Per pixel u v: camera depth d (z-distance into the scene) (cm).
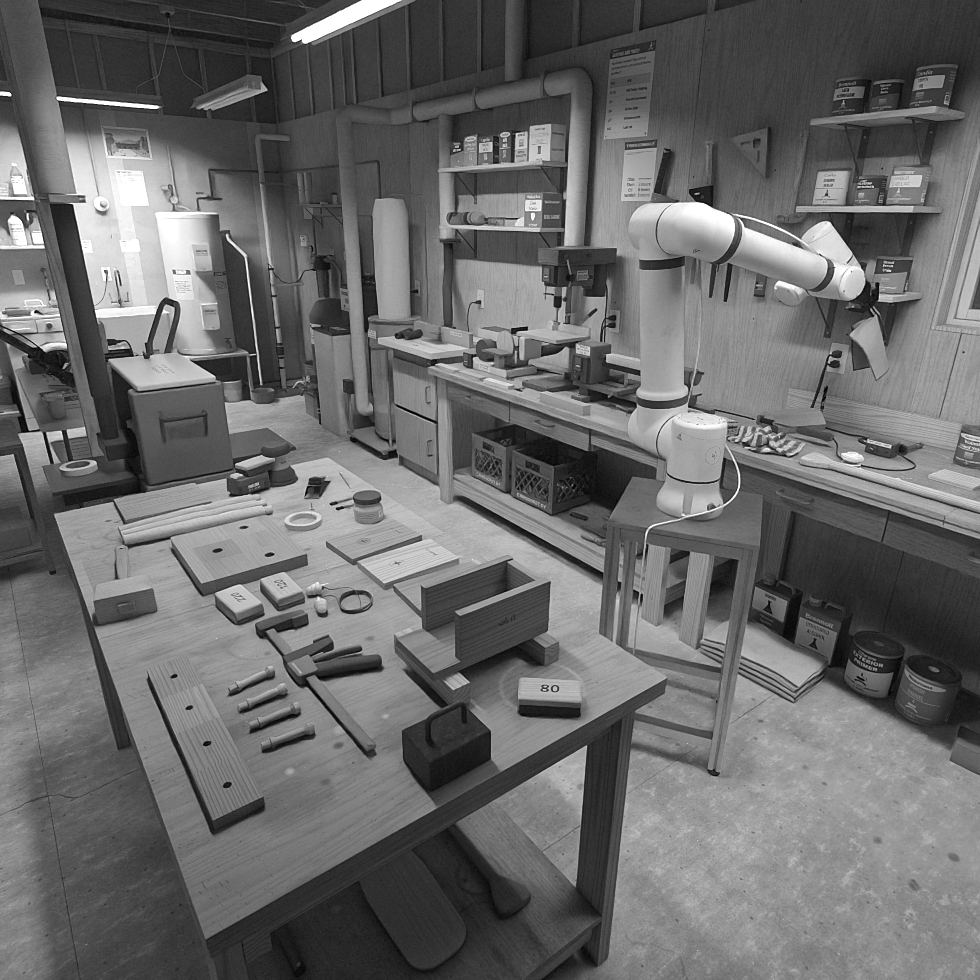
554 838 195.2
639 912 174.7
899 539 204.6
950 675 237.0
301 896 92.5
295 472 237.6
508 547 365.2
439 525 390.6
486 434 408.7
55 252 249.9
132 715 122.5
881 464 226.6
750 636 274.6
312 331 566.1
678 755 225.6
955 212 225.6
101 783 212.6
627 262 341.0
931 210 223.7
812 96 253.7
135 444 247.7
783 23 256.3
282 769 110.9
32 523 353.5
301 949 147.3
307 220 634.1
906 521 201.8
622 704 126.8
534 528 358.3
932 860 189.5
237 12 519.4
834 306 263.5
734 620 196.0
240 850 96.7
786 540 299.2
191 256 581.5
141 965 161.4
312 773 110.1
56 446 423.1
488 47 390.6
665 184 313.3
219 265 600.9
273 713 120.9
